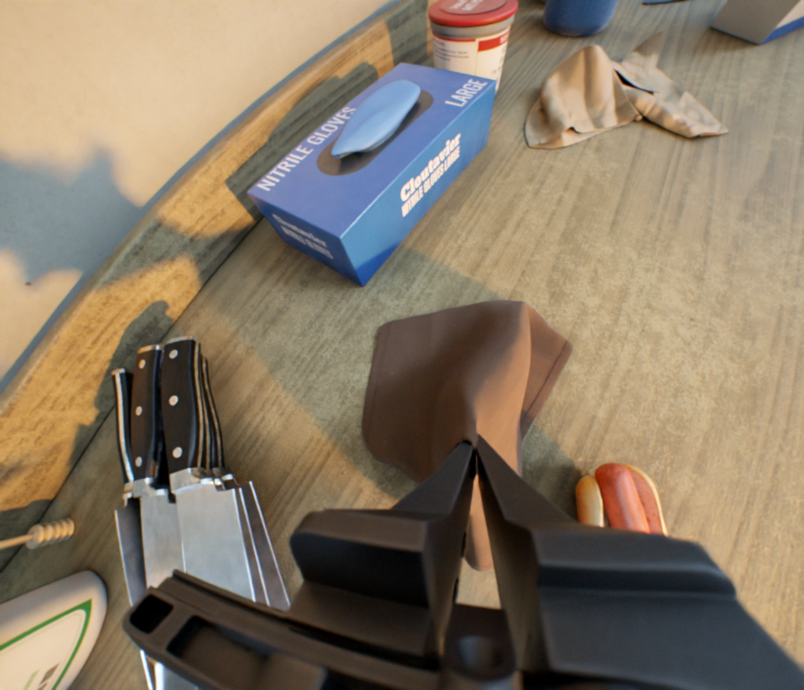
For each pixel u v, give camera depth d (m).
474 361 0.150
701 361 0.176
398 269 0.238
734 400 0.163
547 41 0.348
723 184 0.223
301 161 0.211
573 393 0.183
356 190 0.189
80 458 0.223
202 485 0.158
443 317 0.204
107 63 0.147
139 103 0.171
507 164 0.264
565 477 0.167
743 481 0.147
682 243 0.208
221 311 0.252
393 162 0.194
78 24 0.131
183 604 0.053
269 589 0.161
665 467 0.159
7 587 0.190
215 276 0.269
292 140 0.266
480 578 0.155
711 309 0.187
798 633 0.119
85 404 0.209
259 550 0.170
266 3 0.200
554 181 0.249
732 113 0.253
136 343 0.230
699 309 0.188
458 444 0.113
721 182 0.224
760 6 0.280
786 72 0.264
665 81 0.282
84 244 0.186
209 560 0.143
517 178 0.256
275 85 0.250
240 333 0.240
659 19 0.341
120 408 0.202
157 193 0.215
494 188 0.255
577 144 0.263
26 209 0.148
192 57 0.182
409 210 0.227
